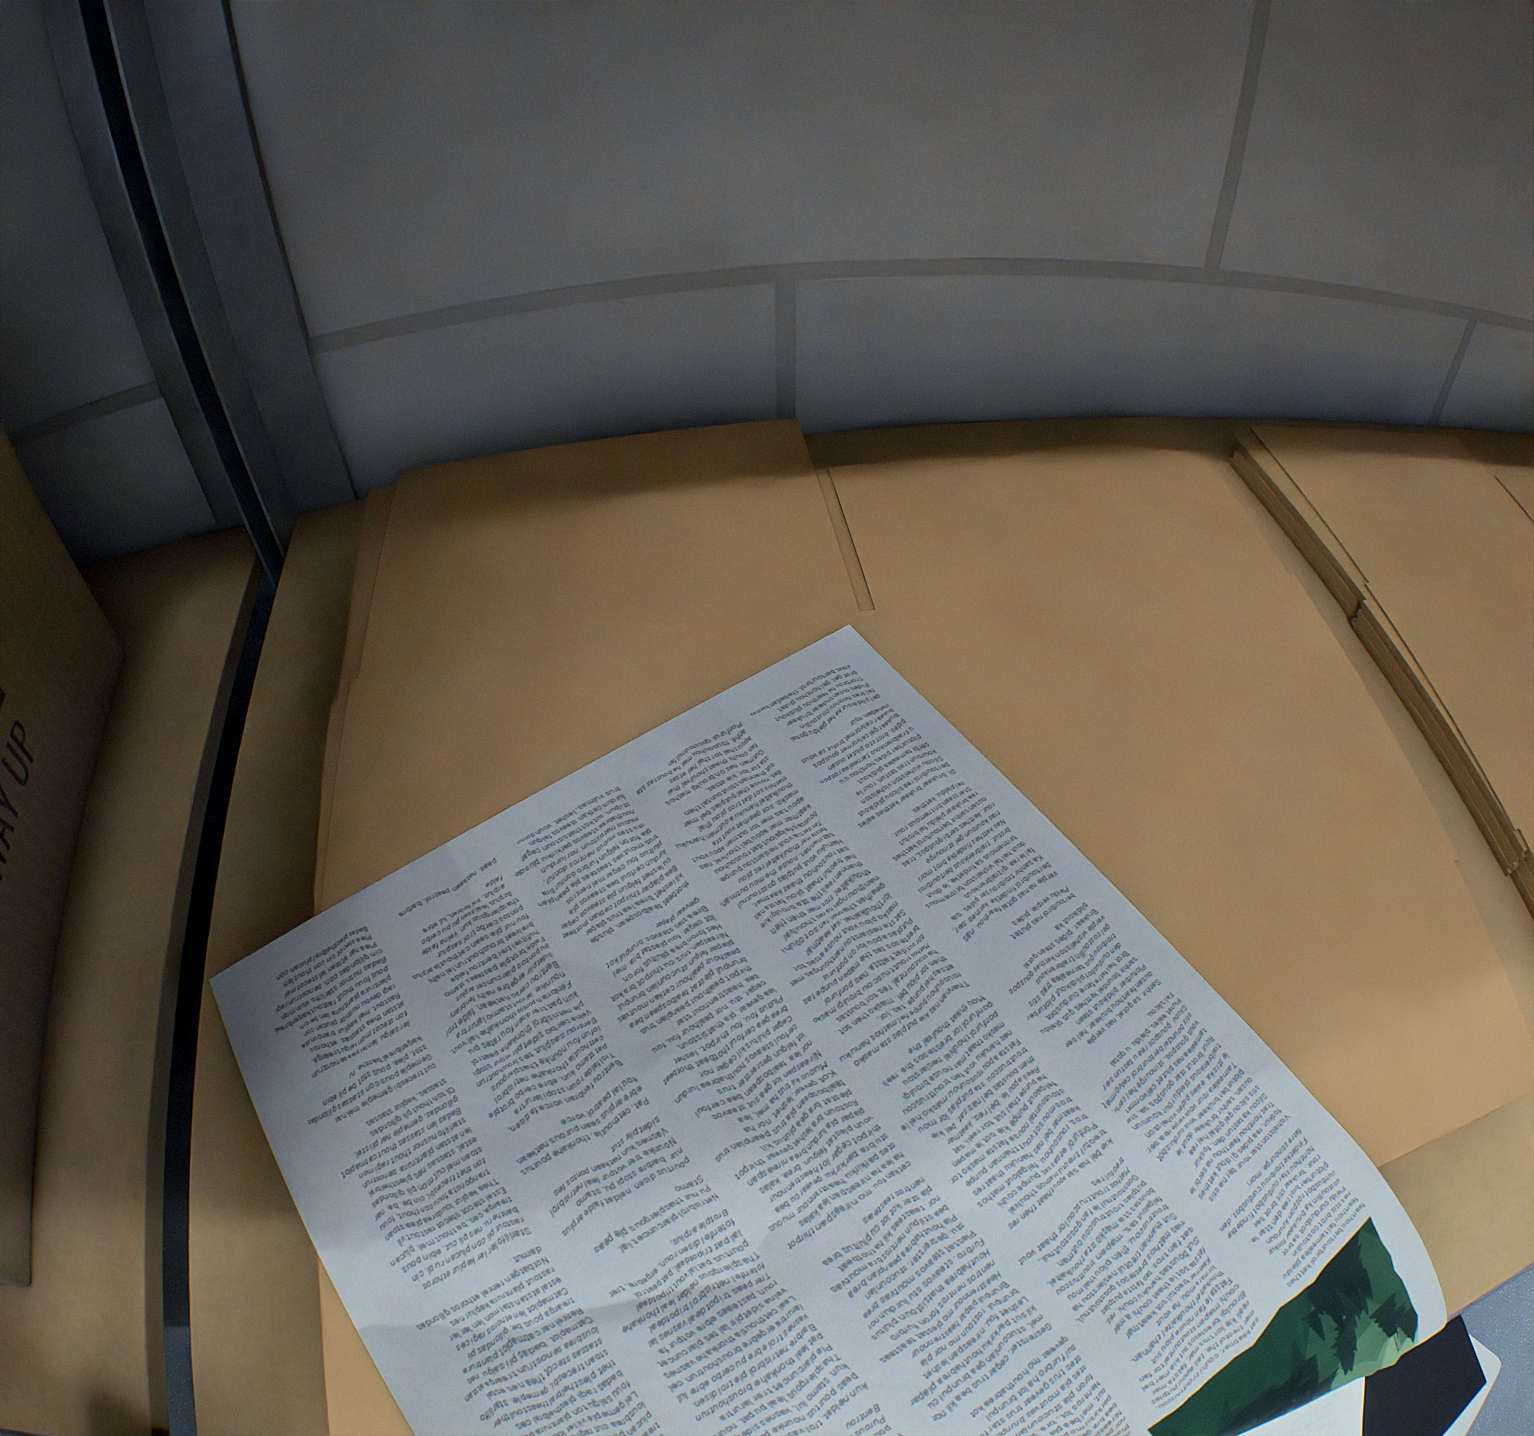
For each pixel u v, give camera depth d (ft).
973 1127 0.767
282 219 1.084
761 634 1.121
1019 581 1.176
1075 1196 0.721
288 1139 0.750
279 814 1.079
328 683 1.208
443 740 1.031
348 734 1.038
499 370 1.368
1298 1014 0.814
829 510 1.266
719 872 0.927
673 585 1.174
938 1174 0.740
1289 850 0.929
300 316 1.212
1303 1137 0.735
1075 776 0.993
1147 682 1.074
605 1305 0.672
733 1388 0.624
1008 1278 0.677
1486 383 1.611
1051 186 1.248
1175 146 1.195
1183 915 0.888
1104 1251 0.688
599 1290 0.680
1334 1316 0.656
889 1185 0.736
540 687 1.076
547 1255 0.699
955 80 1.100
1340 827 0.944
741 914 0.899
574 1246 0.705
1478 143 1.145
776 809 0.971
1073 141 1.187
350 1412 0.601
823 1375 0.628
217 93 0.887
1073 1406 0.605
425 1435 0.592
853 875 0.924
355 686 1.083
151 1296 0.723
